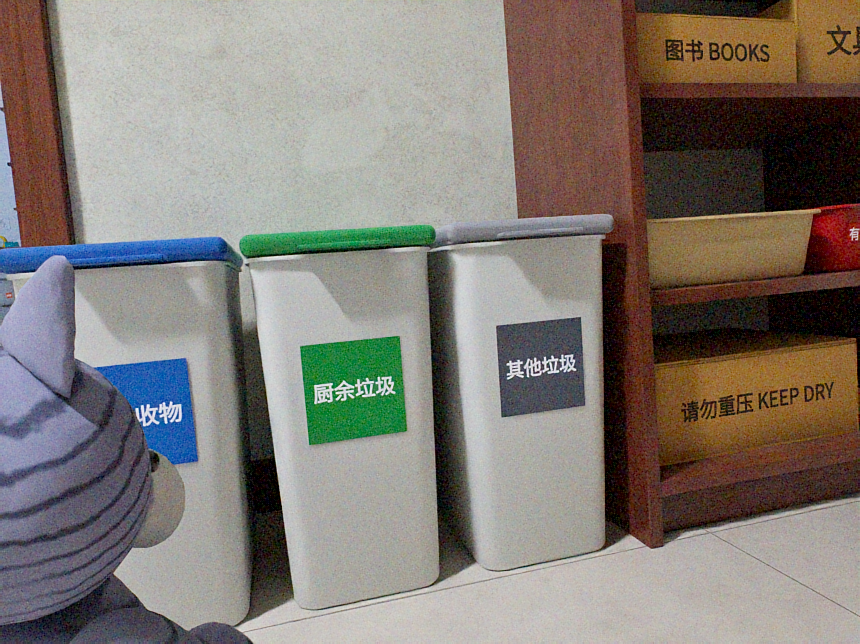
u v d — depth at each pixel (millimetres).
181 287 556
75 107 823
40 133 798
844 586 585
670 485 692
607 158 700
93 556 252
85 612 296
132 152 843
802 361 788
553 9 791
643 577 631
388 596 634
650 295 673
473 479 663
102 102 830
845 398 808
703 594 591
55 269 238
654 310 1032
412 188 945
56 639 270
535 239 636
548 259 646
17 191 810
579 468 677
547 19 809
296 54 891
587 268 659
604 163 707
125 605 384
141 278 547
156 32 843
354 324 599
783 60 746
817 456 743
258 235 568
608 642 528
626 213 674
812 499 782
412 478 628
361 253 591
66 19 815
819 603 560
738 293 720
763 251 755
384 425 614
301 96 896
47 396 256
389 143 932
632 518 722
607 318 734
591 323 666
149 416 557
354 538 618
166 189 856
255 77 878
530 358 649
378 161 929
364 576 624
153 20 841
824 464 746
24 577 235
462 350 644
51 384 253
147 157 848
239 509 602
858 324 924
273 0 879
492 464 650
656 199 1022
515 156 955
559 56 787
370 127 924
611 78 677
